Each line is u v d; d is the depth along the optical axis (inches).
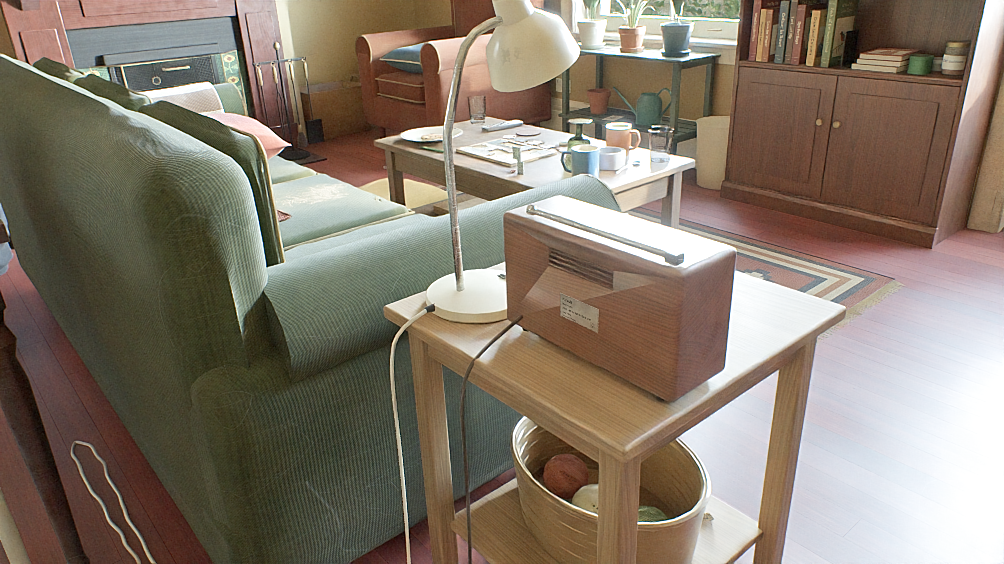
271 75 166.03
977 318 85.40
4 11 131.41
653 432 29.02
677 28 129.93
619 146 91.94
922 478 60.54
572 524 40.04
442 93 149.73
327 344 40.36
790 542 54.64
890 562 52.53
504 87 36.50
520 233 34.20
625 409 30.40
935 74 101.12
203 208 35.53
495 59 35.97
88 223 42.29
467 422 50.30
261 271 39.08
